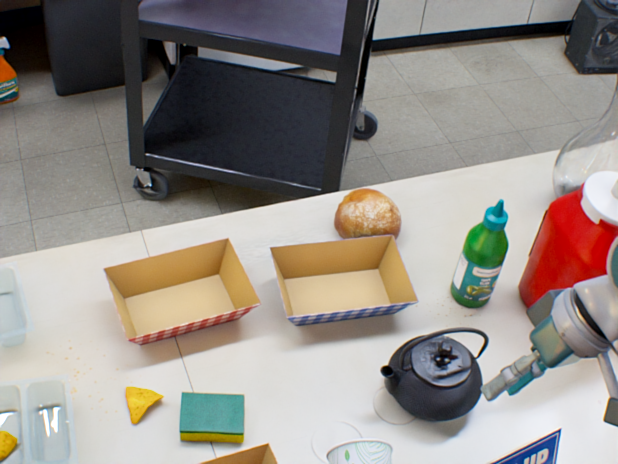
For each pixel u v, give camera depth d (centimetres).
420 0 328.2
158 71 322.5
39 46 328.5
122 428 100.2
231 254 117.3
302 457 100.1
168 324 112.4
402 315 117.7
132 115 247.0
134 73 236.2
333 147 240.7
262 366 109.2
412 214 132.5
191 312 114.3
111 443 98.5
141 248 121.7
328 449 101.3
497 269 114.4
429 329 116.3
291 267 119.9
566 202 109.6
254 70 294.9
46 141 287.3
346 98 228.0
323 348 112.3
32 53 324.6
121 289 114.1
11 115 295.8
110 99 307.3
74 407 101.5
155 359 108.2
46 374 104.4
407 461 101.0
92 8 283.7
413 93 328.2
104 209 266.6
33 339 108.0
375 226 123.4
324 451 101.0
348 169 291.9
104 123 297.1
